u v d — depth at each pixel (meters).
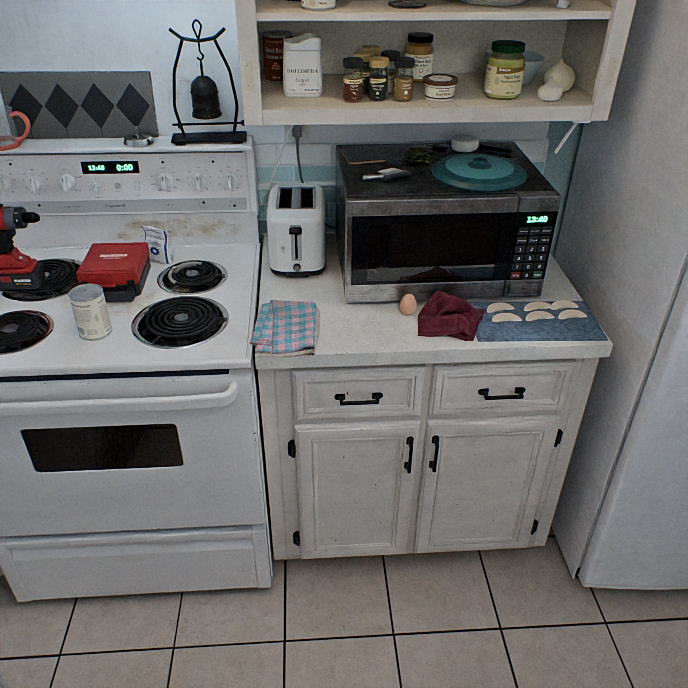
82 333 1.549
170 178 1.820
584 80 1.633
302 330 1.559
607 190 1.727
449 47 1.741
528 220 1.575
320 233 1.739
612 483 1.759
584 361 1.636
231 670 1.835
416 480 1.848
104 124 1.776
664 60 1.443
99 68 1.721
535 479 1.848
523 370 1.614
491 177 1.585
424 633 1.929
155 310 1.641
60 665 1.844
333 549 1.972
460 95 1.598
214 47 1.709
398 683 1.809
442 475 1.825
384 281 1.644
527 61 1.607
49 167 1.794
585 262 1.874
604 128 1.733
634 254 1.597
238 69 1.744
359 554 1.992
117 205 1.856
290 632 1.927
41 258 1.883
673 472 1.680
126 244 1.792
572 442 1.800
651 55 1.495
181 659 1.860
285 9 1.429
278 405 1.653
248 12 1.371
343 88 1.533
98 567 1.886
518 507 1.926
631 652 1.887
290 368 1.588
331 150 1.878
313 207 1.753
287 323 1.588
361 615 1.973
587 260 1.861
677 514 1.772
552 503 1.944
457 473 1.824
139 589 1.958
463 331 1.556
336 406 1.652
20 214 1.608
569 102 1.553
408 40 1.654
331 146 1.871
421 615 1.975
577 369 1.649
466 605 2.003
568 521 2.061
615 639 1.919
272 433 1.707
